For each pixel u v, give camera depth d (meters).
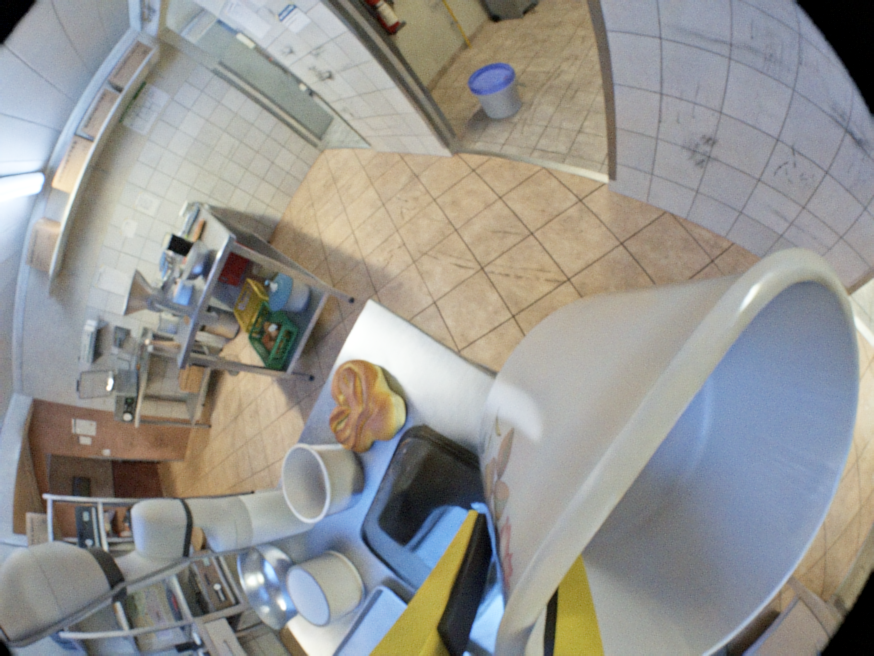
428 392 0.420
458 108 1.733
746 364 0.068
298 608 0.369
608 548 0.100
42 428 1.415
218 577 1.245
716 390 0.089
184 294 1.224
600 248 1.093
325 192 2.375
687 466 0.098
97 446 2.040
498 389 0.099
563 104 1.290
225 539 0.331
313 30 0.885
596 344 0.054
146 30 0.814
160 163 1.642
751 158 0.409
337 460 0.426
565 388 0.054
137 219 1.719
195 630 0.802
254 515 0.390
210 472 2.668
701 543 0.069
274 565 0.431
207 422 2.880
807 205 0.309
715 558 0.058
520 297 1.259
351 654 0.377
